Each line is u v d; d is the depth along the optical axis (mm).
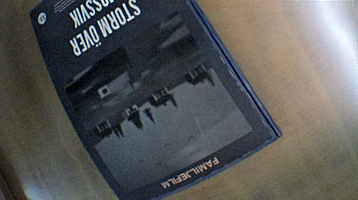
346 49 185
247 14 195
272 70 184
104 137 163
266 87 181
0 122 178
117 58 176
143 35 180
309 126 172
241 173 166
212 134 162
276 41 189
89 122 165
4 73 191
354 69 180
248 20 194
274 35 190
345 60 183
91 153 159
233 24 193
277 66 185
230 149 158
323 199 155
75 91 171
